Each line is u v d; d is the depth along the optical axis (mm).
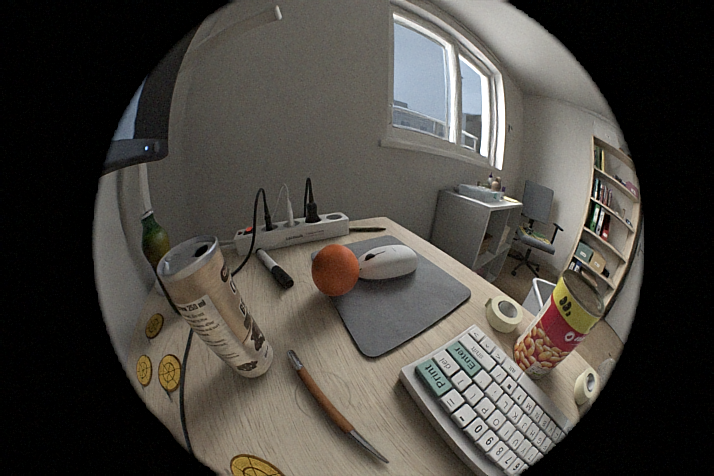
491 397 76
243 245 291
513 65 578
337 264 187
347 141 603
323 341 162
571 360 66
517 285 1233
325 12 217
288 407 90
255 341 103
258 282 235
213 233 488
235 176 460
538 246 1116
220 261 80
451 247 927
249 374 96
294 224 346
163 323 102
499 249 1072
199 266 60
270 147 482
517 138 1248
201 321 61
